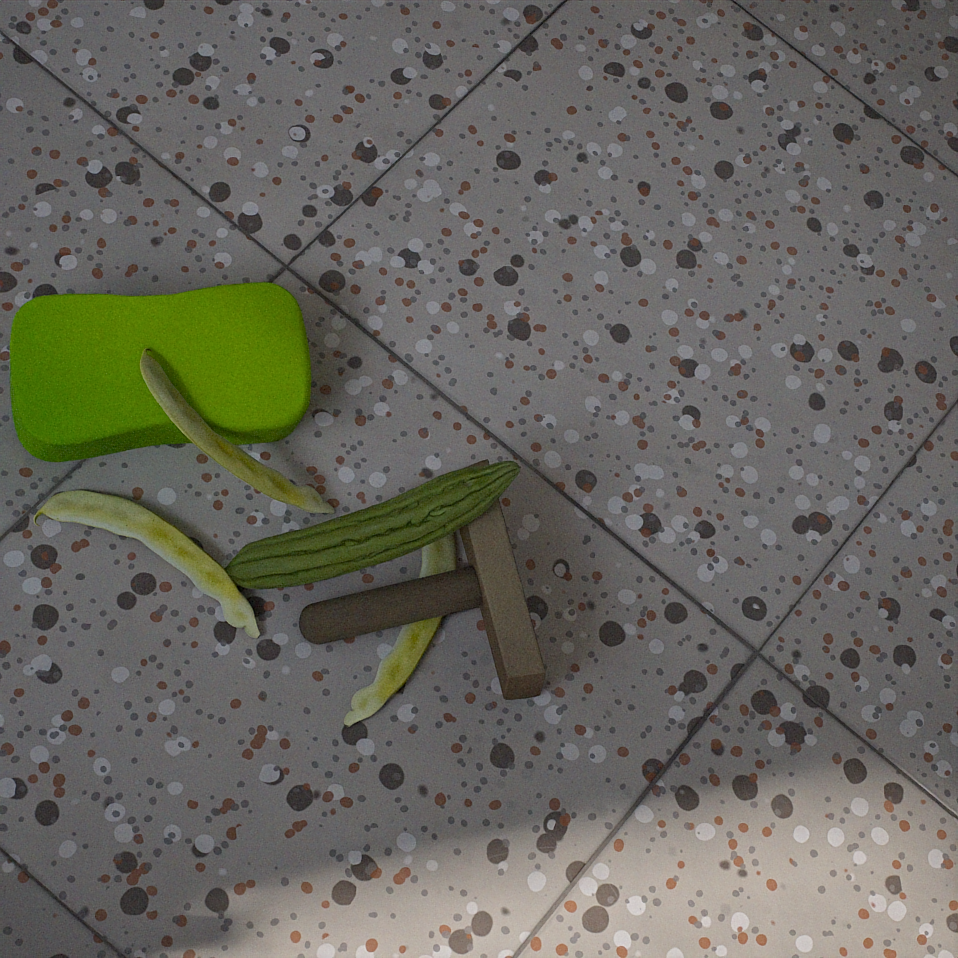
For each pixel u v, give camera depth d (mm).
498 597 1143
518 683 1144
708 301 1322
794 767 1208
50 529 1175
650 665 1216
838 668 1239
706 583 1243
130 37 1313
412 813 1152
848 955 1170
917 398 1324
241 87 1315
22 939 1084
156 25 1321
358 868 1134
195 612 1173
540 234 1317
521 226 1316
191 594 1177
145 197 1270
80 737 1132
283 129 1309
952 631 1264
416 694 1180
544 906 1146
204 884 1114
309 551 1153
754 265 1340
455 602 1167
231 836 1127
